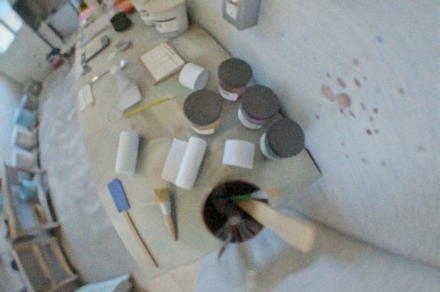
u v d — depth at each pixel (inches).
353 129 8.21
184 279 41.25
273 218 7.42
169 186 14.23
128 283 38.22
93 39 19.54
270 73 13.57
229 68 12.61
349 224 12.95
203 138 15.18
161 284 40.32
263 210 8.35
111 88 16.62
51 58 52.55
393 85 4.08
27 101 45.18
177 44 17.88
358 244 11.32
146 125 15.48
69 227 43.06
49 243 35.62
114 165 14.59
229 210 10.70
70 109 55.12
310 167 14.58
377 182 7.56
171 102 15.99
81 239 42.36
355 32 4.41
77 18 49.74
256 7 8.48
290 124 11.57
